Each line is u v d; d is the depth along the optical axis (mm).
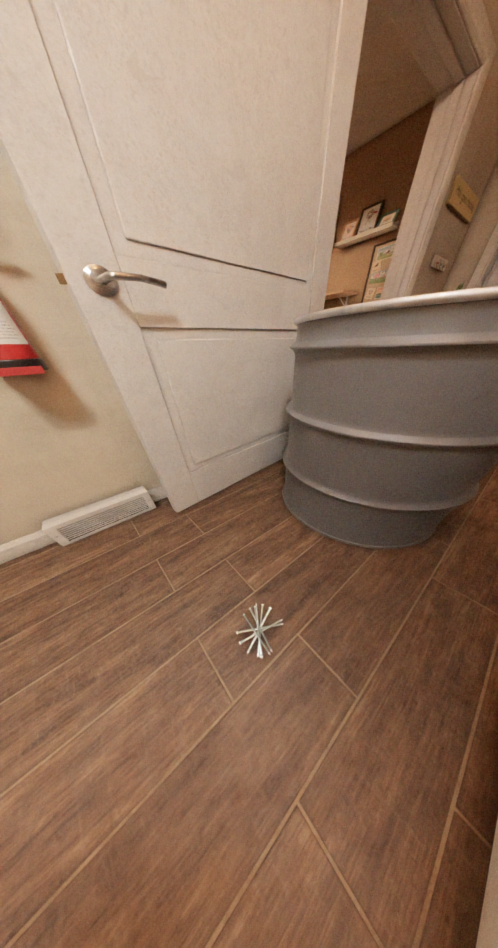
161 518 925
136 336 539
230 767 371
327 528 782
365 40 1075
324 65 540
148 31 356
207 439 859
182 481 871
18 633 564
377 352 394
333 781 355
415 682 454
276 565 707
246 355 795
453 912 271
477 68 915
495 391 375
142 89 378
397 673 467
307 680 463
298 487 800
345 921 269
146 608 605
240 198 553
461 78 939
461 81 948
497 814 325
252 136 511
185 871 299
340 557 724
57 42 314
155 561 739
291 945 260
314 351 490
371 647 508
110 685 468
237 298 669
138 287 498
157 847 314
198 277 571
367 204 1786
